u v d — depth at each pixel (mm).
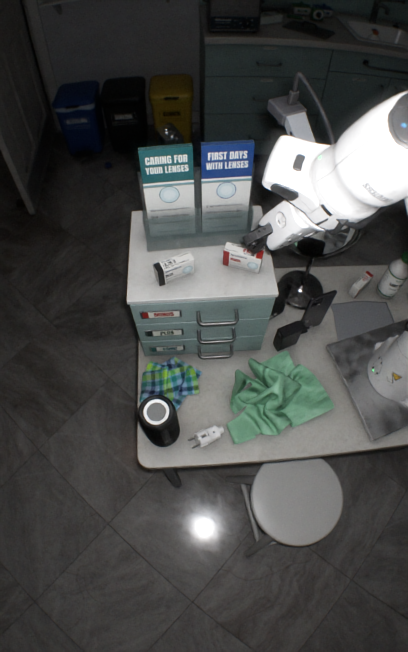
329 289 1107
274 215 491
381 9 1989
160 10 2025
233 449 884
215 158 687
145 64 2347
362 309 1073
